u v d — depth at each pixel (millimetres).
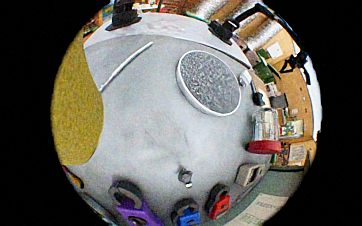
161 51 141
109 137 83
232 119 169
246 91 224
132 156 91
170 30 225
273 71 2677
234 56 353
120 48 108
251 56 1863
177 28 245
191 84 131
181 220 57
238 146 163
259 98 207
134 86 111
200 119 140
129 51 115
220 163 137
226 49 338
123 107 100
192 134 129
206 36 304
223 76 166
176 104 130
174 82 136
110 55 98
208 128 142
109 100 92
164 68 135
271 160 248
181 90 136
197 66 145
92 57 75
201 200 106
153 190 87
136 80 113
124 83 105
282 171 151
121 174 76
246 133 183
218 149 141
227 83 166
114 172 72
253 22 963
